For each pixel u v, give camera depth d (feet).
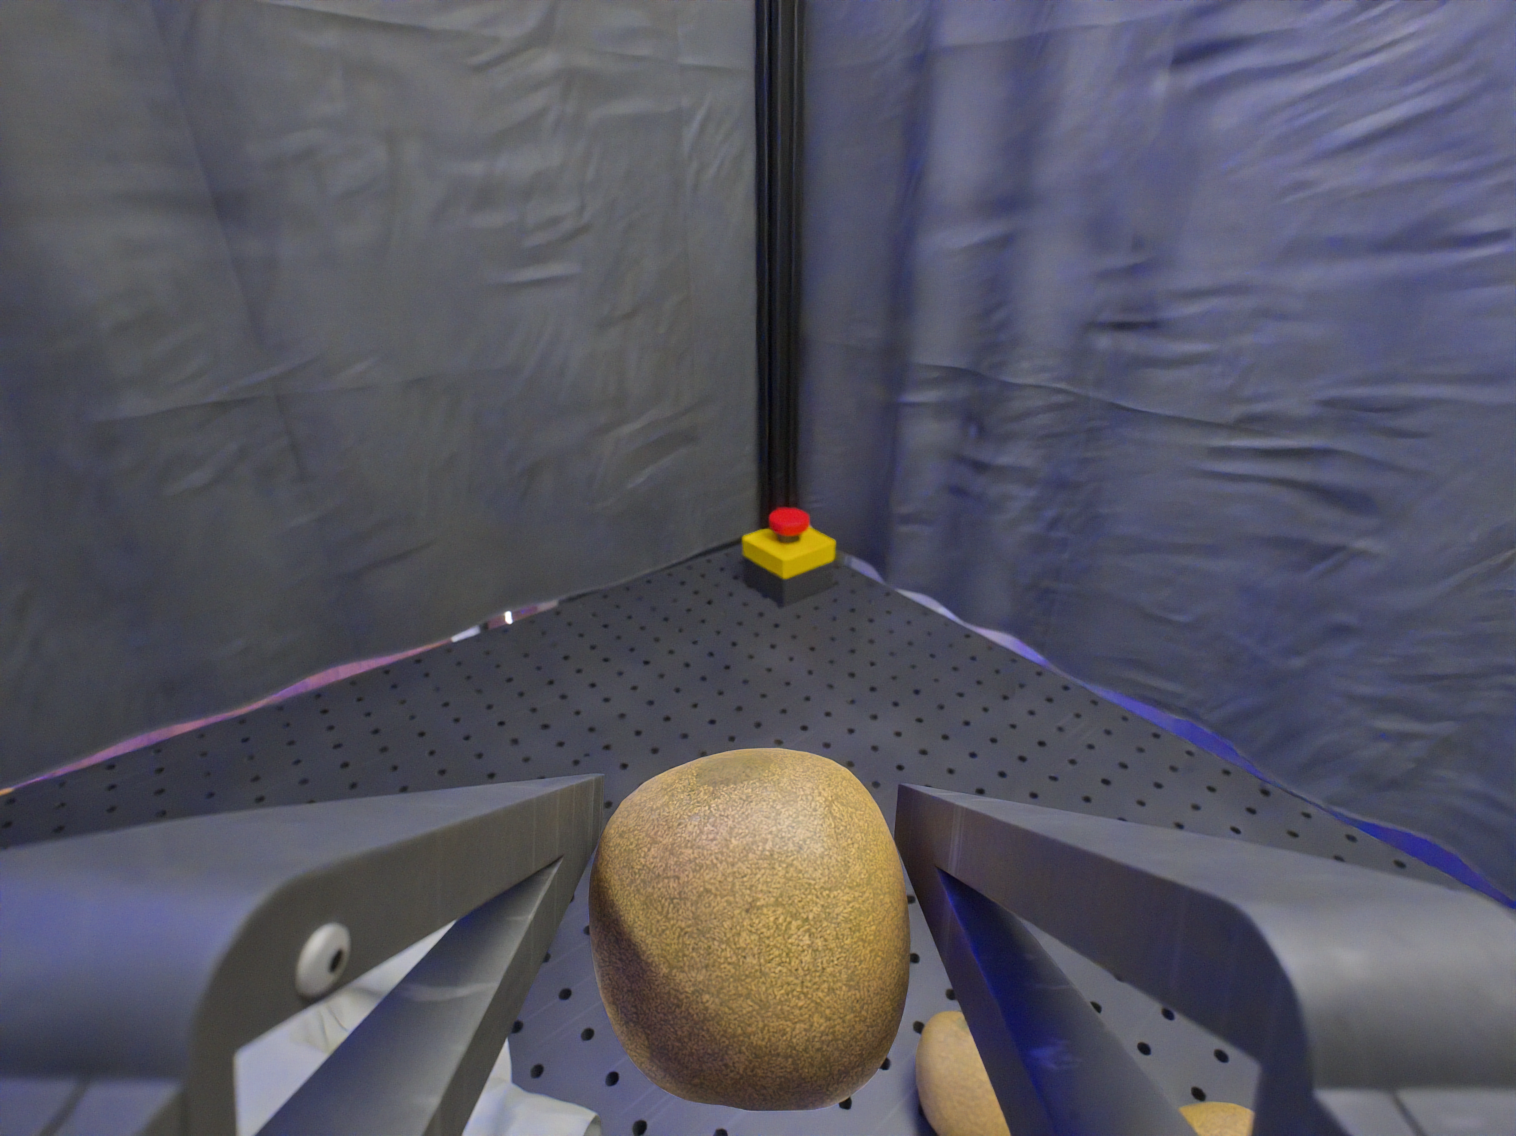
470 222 1.799
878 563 2.508
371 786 1.594
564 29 1.761
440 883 0.212
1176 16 1.400
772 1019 0.288
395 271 1.729
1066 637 1.974
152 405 1.515
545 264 1.933
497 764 1.660
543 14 1.721
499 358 1.958
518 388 2.015
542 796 0.290
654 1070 0.314
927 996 1.189
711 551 3.813
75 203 1.343
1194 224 1.456
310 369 1.681
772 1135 1.010
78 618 1.576
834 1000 0.292
